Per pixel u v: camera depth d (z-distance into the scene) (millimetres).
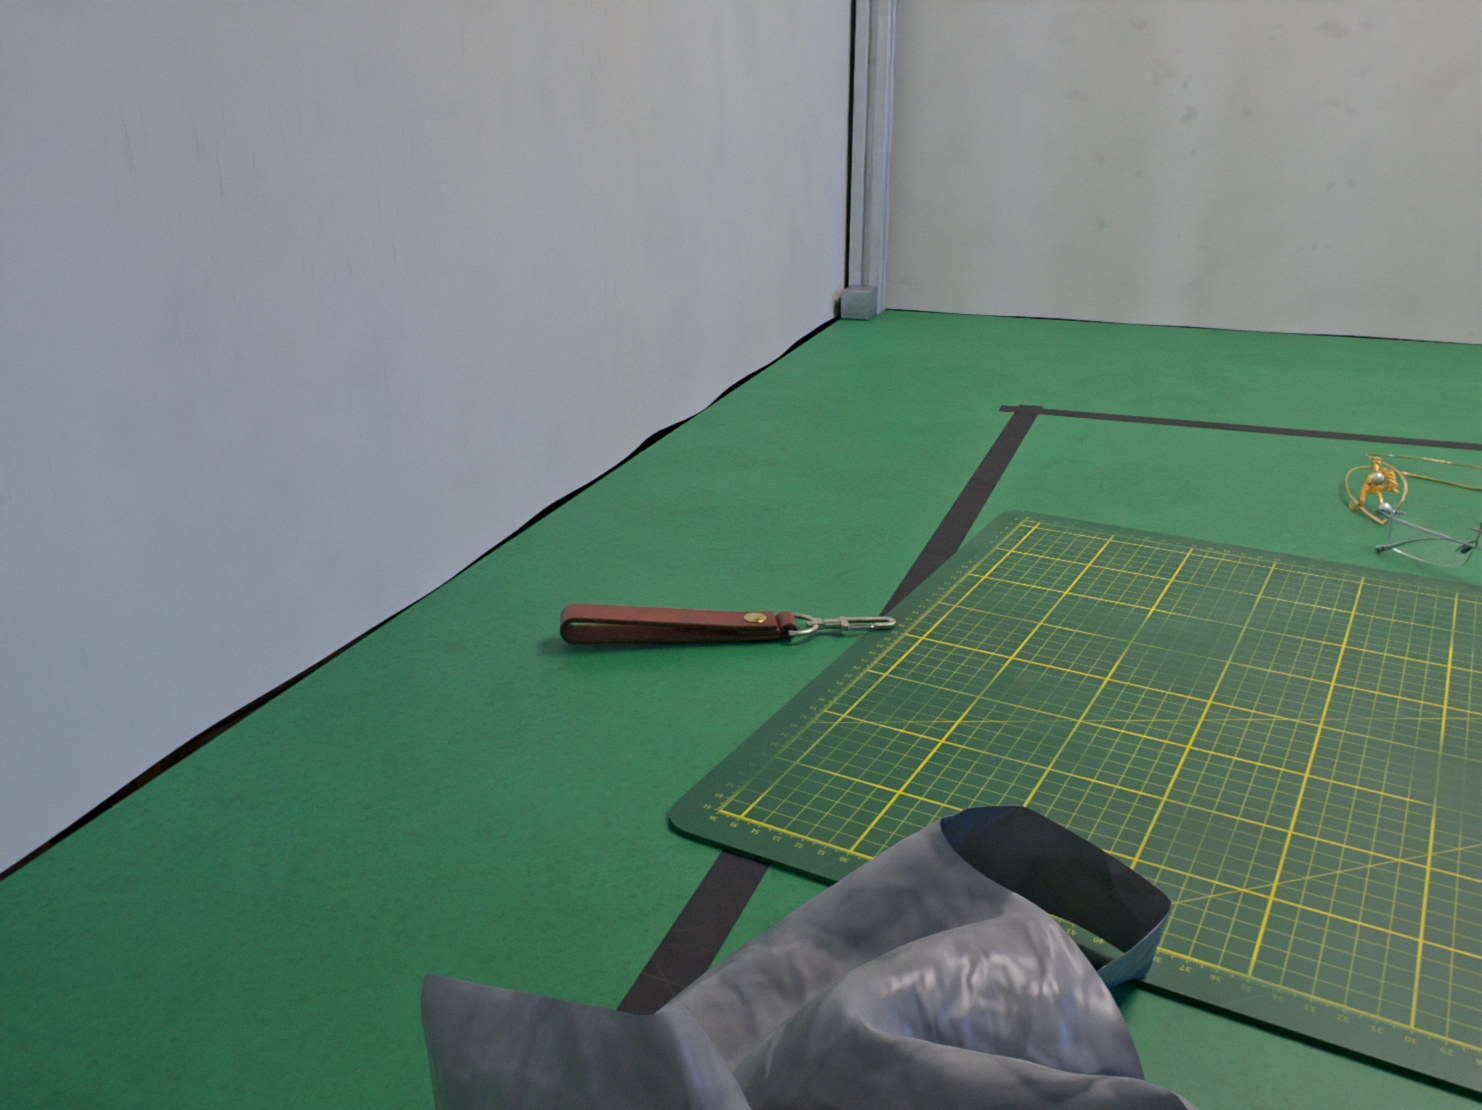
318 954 448
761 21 1184
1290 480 945
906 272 1585
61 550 505
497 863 498
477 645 685
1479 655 661
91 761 533
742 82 1162
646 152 989
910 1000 338
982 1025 343
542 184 836
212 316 569
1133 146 1441
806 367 1302
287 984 433
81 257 500
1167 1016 417
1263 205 1416
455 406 758
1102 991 358
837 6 1416
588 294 913
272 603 630
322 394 644
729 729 597
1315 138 1377
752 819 521
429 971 439
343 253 645
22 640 491
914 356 1348
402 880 488
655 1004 423
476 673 653
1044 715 603
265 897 479
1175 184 1440
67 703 517
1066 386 1221
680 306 1078
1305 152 1384
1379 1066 396
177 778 559
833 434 1068
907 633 690
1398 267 1398
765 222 1260
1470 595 735
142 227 527
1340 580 757
